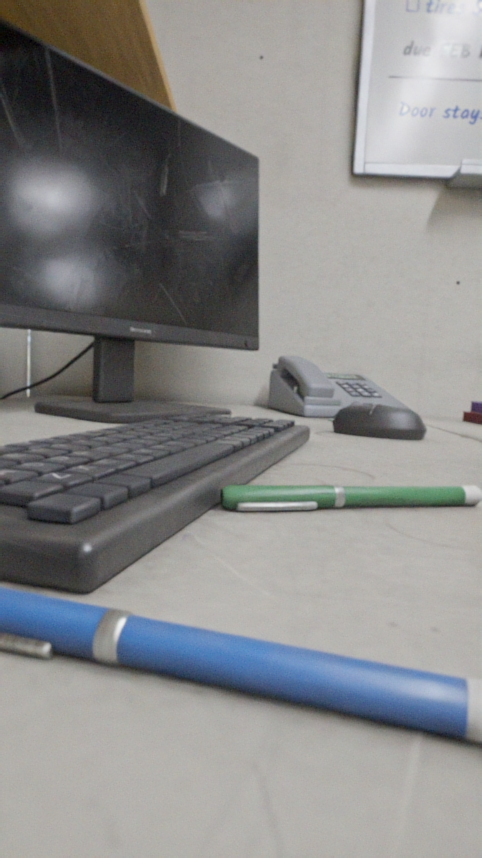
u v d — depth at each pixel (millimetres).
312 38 1059
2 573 162
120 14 716
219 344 863
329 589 172
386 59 1042
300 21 1057
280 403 979
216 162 843
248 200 904
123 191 711
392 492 281
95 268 682
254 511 264
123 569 180
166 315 775
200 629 118
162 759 94
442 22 1033
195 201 811
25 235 611
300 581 178
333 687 106
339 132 1074
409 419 616
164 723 103
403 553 212
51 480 208
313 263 1099
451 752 99
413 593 173
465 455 512
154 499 209
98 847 76
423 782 91
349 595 168
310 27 1057
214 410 743
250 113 1075
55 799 84
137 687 114
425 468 423
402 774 93
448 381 1114
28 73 608
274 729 103
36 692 111
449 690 102
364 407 633
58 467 236
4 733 98
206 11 1060
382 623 150
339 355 1114
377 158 1059
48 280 634
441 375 1113
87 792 86
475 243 1087
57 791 85
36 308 625
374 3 1029
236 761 94
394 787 90
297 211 1090
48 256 633
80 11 714
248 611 153
